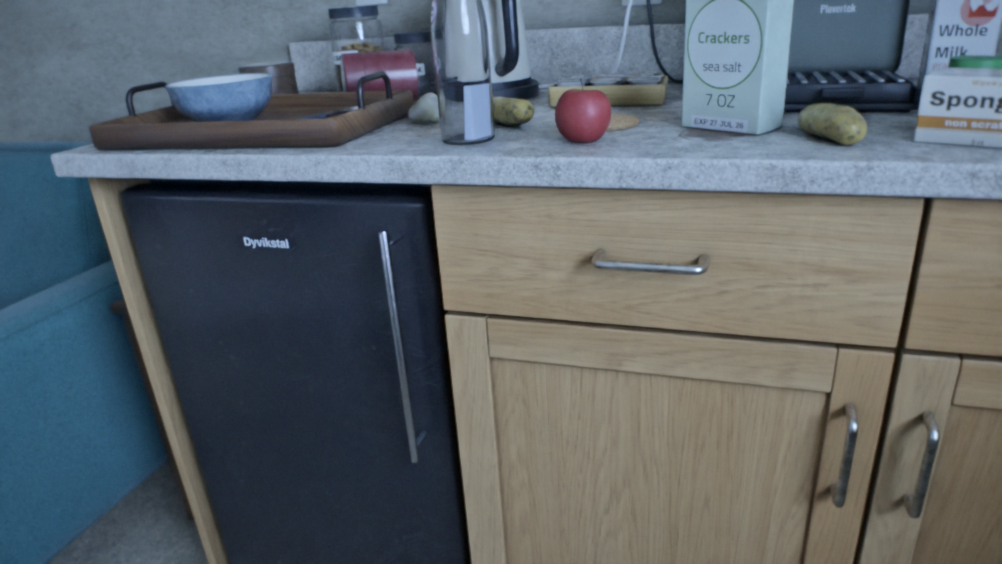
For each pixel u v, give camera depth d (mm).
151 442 1436
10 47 1639
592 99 714
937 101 633
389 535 1067
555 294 769
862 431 720
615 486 860
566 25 1220
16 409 1144
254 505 1144
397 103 964
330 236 871
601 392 811
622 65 1199
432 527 1029
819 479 759
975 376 661
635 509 865
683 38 1151
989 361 653
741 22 701
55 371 1211
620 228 714
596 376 804
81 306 1266
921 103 642
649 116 878
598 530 898
